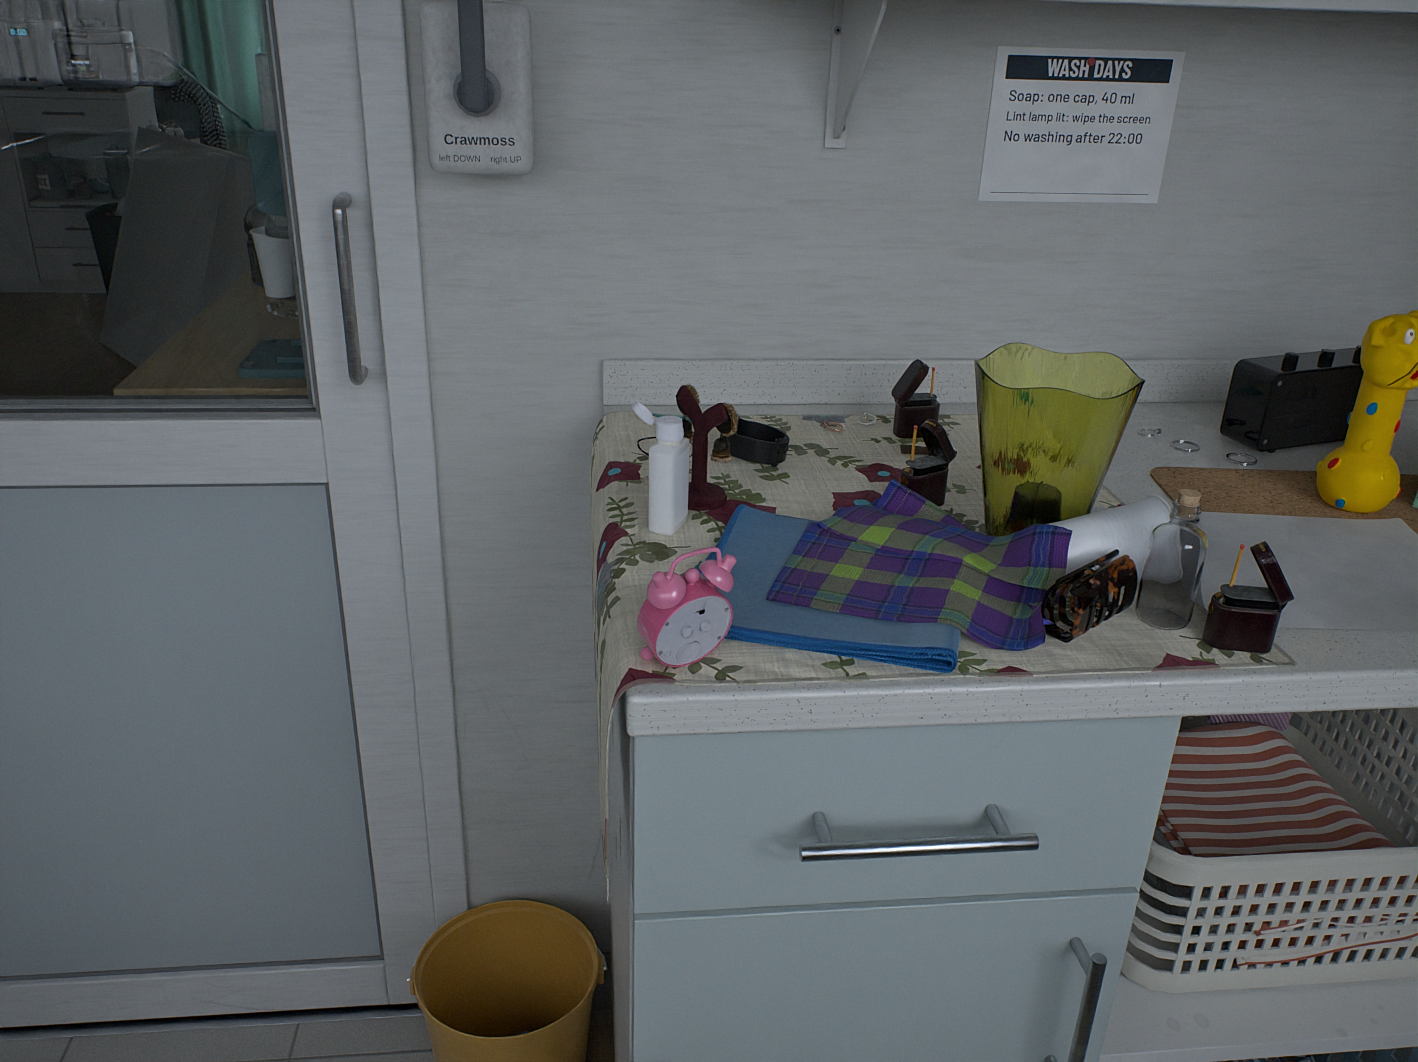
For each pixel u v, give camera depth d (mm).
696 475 1024
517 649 1405
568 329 1247
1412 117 1252
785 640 803
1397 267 1323
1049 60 1184
